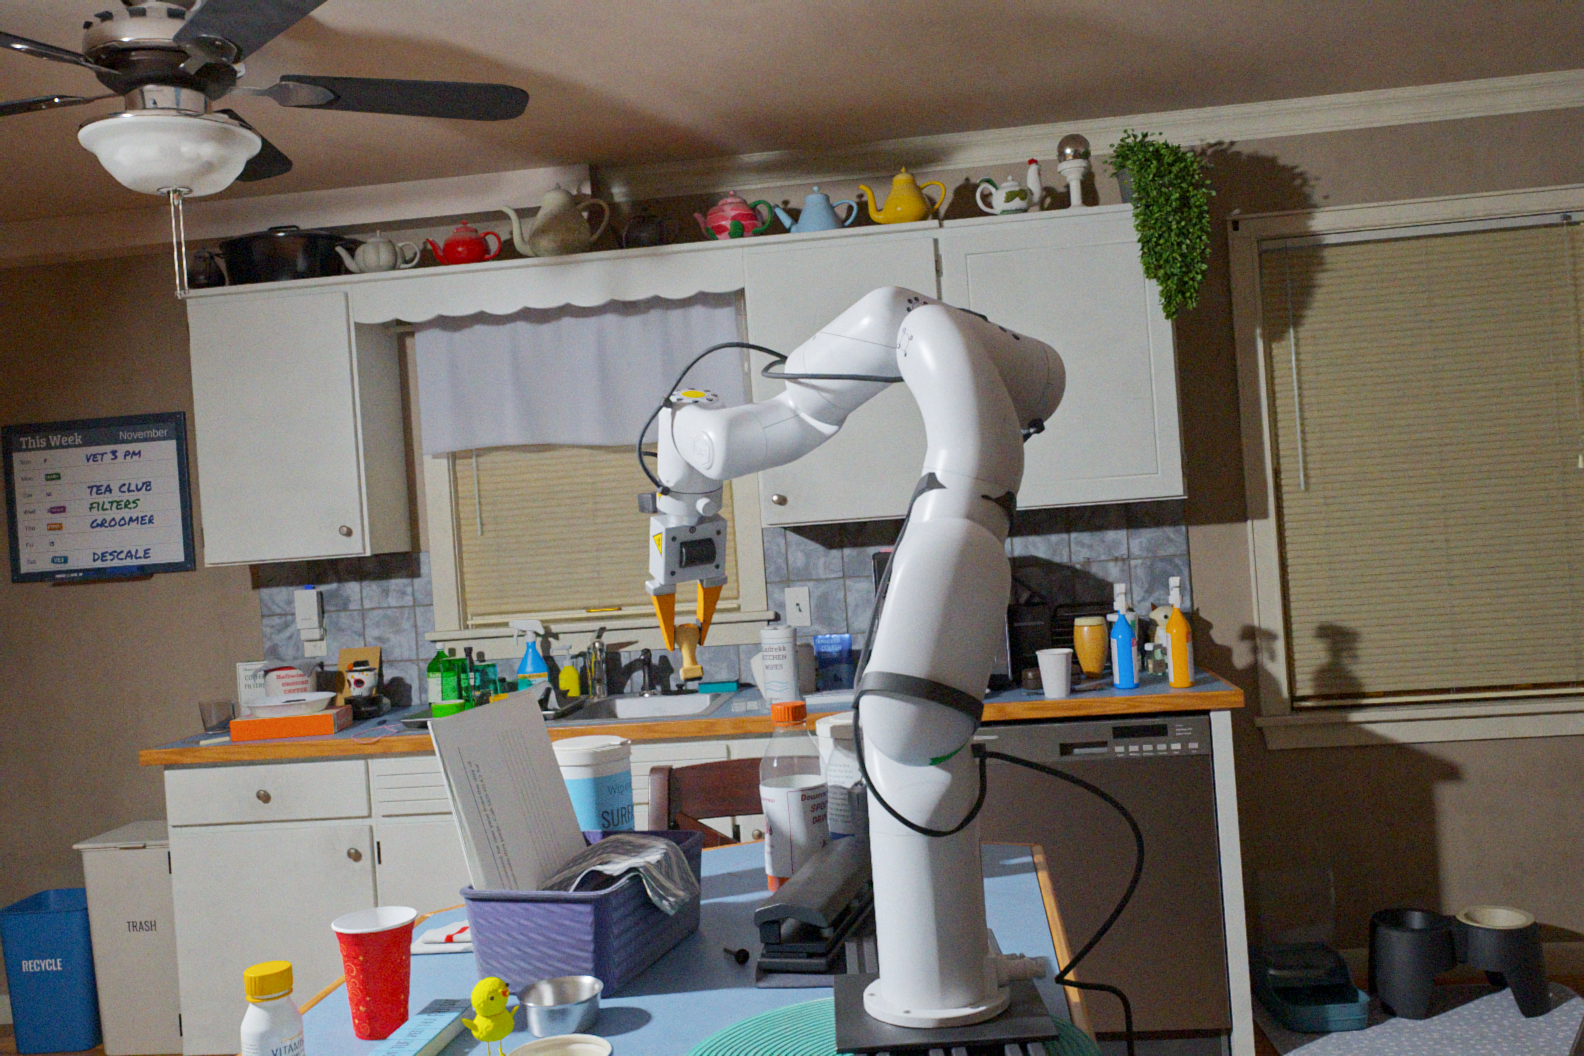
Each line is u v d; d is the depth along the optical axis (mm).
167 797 3615
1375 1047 3398
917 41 3162
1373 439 3889
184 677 4275
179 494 4255
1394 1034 3470
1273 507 3886
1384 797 3878
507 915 1412
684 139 3819
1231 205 3914
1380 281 3888
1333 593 3907
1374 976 3642
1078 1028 1211
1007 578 1094
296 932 3578
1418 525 3877
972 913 1166
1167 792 3325
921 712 1082
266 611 4234
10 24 2708
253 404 3902
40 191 3893
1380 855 3880
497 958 1420
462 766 1475
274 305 3893
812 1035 1243
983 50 3256
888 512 3704
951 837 1157
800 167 4032
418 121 3494
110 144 2425
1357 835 3887
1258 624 3892
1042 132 3929
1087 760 3346
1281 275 3918
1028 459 3661
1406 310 3879
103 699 4306
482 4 2769
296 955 3578
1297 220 3876
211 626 4264
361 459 3889
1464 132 3842
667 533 1573
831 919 1410
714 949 1530
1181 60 3436
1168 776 3324
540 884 1530
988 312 3670
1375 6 3148
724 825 3450
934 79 3447
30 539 4318
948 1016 1138
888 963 1176
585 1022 1299
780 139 3885
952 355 1158
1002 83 3518
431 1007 1336
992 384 1153
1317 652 3913
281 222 4093
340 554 3880
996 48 3249
